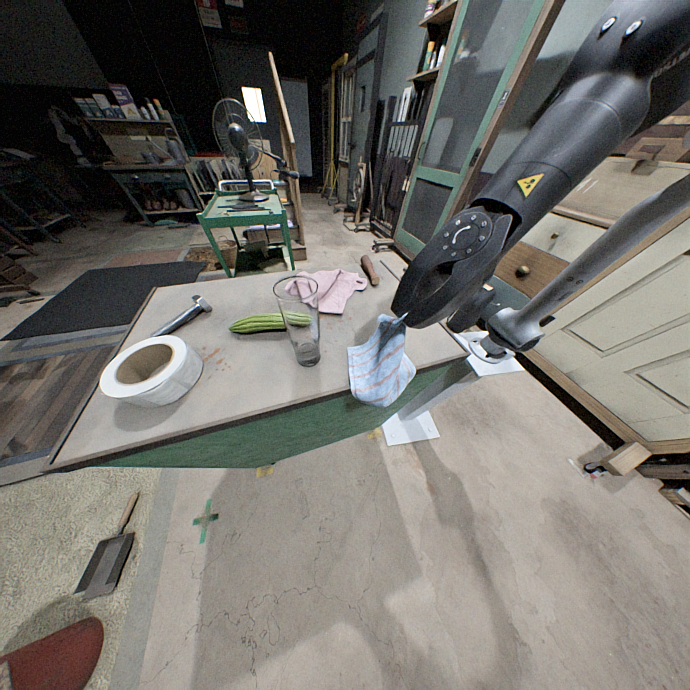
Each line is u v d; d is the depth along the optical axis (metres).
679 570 0.703
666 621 0.620
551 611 0.633
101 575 0.648
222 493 0.824
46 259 2.191
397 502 0.829
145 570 0.663
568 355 1.084
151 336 0.320
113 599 0.626
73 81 2.883
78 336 1.396
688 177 0.189
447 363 0.338
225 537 0.732
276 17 2.994
